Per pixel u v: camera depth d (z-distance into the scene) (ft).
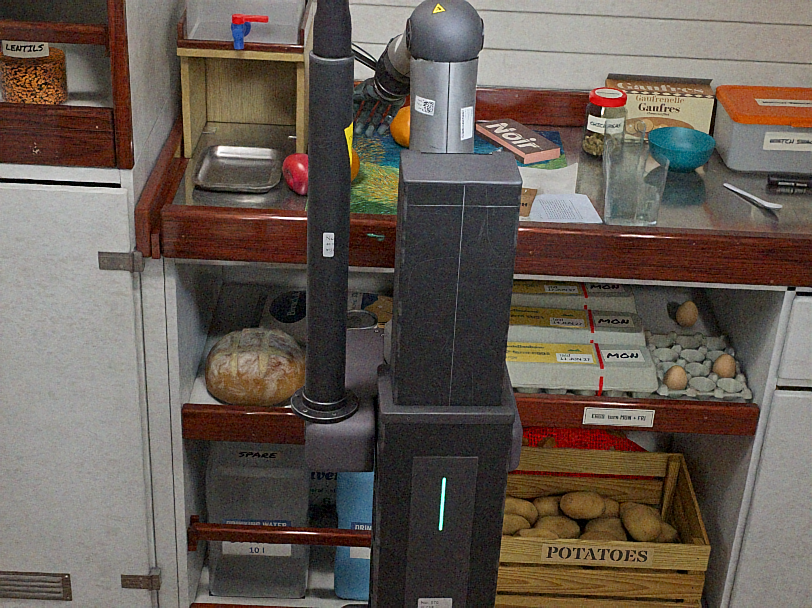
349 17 4.932
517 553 8.017
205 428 7.572
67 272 7.002
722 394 7.609
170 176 7.423
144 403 7.465
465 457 5.553
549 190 7.617
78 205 6.817
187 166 7.697
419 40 5.498
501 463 5.587
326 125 5.071
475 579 5.879
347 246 5.375
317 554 8.926
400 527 5.716
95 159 6.751
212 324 8.623
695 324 8.511
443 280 5.211
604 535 8.273
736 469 7.934
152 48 7.189
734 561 7.993
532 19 8.267
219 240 6.910
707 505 8.596
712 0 8.198
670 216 7.389
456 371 5.415
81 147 6.721
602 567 8.265
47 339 7.198
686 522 8.554
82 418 7.439
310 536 8.039
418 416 5.441
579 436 9.094
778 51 8.348
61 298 7.076
